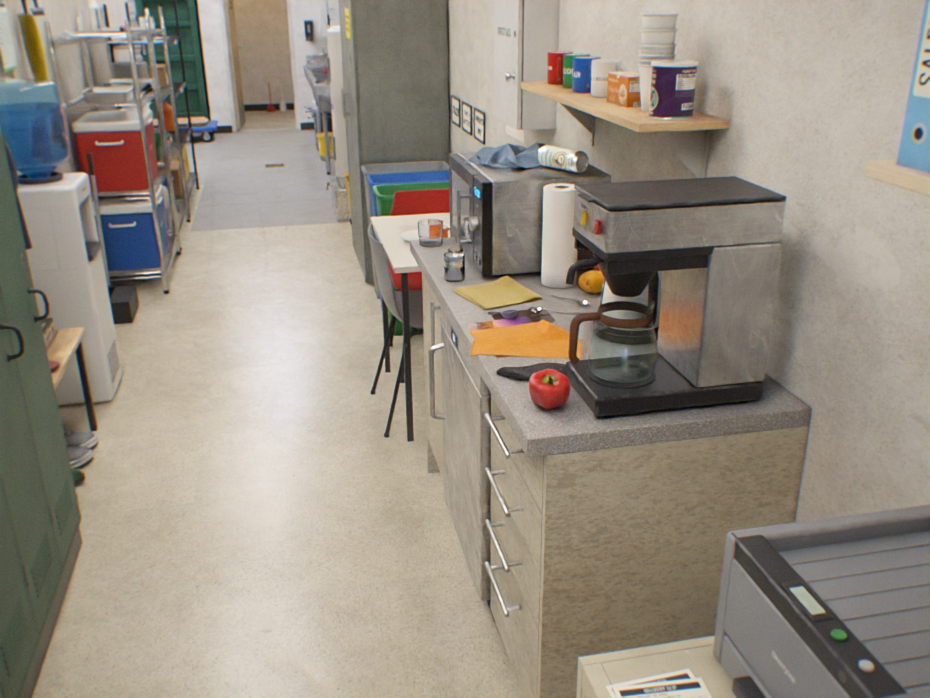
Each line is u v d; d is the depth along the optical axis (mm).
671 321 1846
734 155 2008
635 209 1597
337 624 2559
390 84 5039
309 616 2593
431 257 2815
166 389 4081
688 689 1330
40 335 2632
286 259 6033
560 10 3096
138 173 5159
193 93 11261
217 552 2893
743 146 1966
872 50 1519
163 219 5650
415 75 5050
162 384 4133
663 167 2383
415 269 3289
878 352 1574
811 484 1819
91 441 3536
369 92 5032
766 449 1803
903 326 1503
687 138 2108
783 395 1844
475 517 2359
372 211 4861
